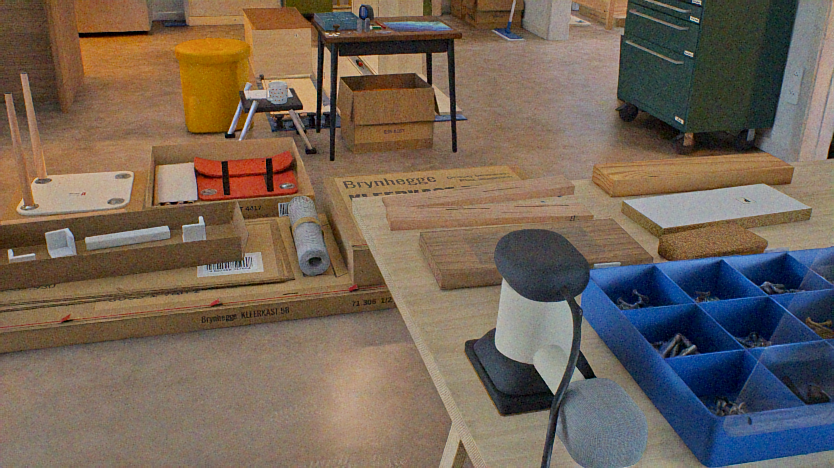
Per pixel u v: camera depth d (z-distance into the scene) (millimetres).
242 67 4013
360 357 2267
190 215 2802
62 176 3441
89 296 2390
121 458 1873
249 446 1918
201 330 2381
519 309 732
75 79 4684
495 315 894
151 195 3204
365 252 2461
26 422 1985
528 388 738
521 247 732
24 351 2265
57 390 2104
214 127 4034
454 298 926
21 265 2389
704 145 4015
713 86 3703
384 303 2501
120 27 6084
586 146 3970
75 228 2694
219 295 2438
